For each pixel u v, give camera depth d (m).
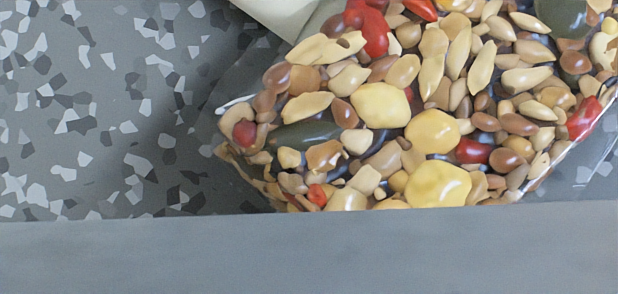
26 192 0.232
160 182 0.234
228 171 0.235
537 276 0.094
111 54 0.236
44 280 0.094
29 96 0.234
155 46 0.237
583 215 0.106
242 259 0.098
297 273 0.095
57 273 0.095
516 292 0.092
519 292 0.092
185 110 0.236
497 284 0.093
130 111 0.235
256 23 0.239
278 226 0.104
